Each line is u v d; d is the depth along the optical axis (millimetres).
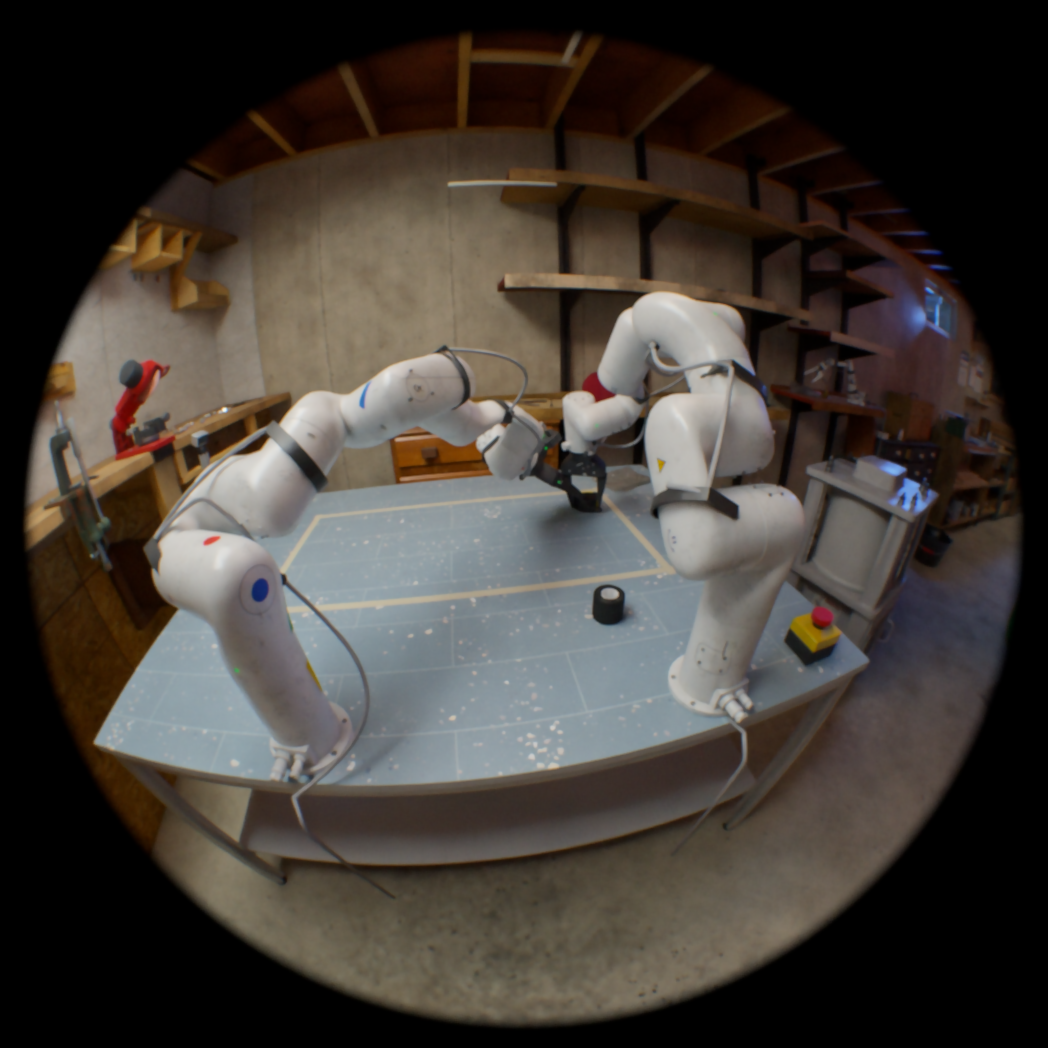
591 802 809
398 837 720
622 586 763
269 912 584
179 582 289
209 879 606
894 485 912
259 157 1102
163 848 627
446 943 610
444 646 628
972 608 1408
